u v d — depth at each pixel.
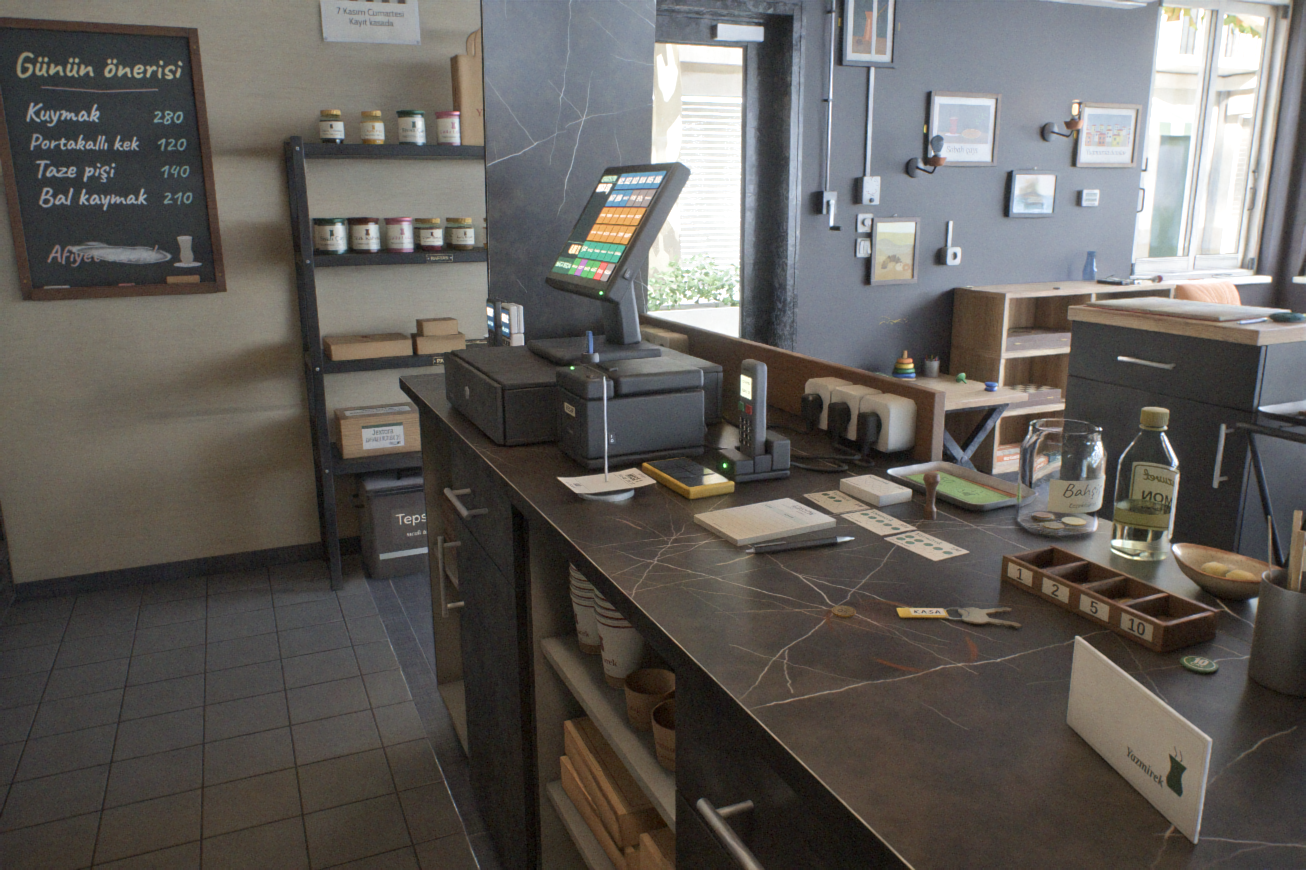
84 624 3.120
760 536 1.169
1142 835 0.630
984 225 4.624
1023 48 4.497
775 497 1.343
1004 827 0.639
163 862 1.995
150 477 3.377
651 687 1.338
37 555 3.286
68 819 2.136
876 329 4.498
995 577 1.057
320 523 3.614
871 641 0.907
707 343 2.153
